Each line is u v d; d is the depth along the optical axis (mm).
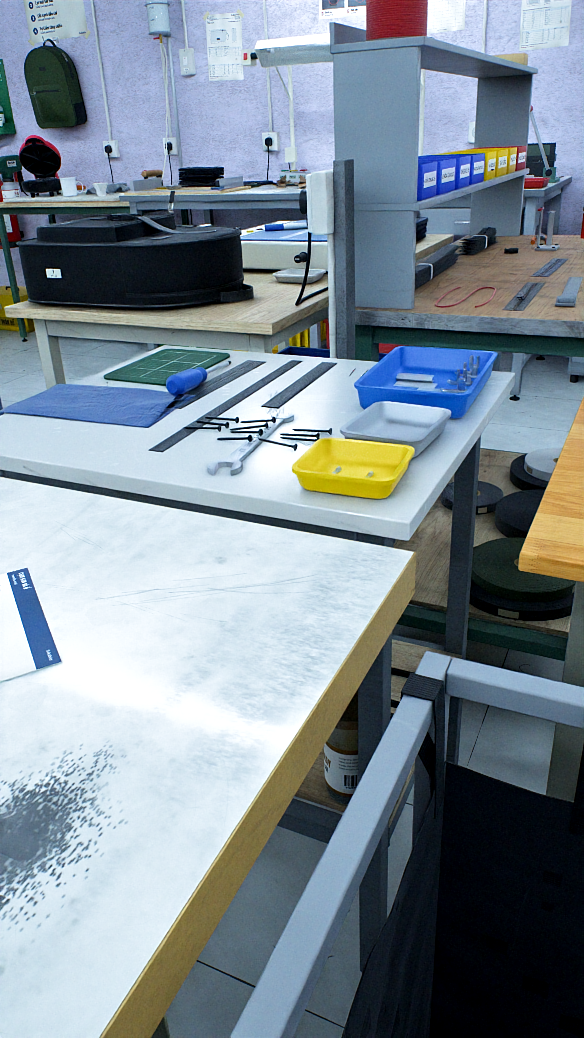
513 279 1519
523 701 509
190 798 410
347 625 547
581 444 834
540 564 626
